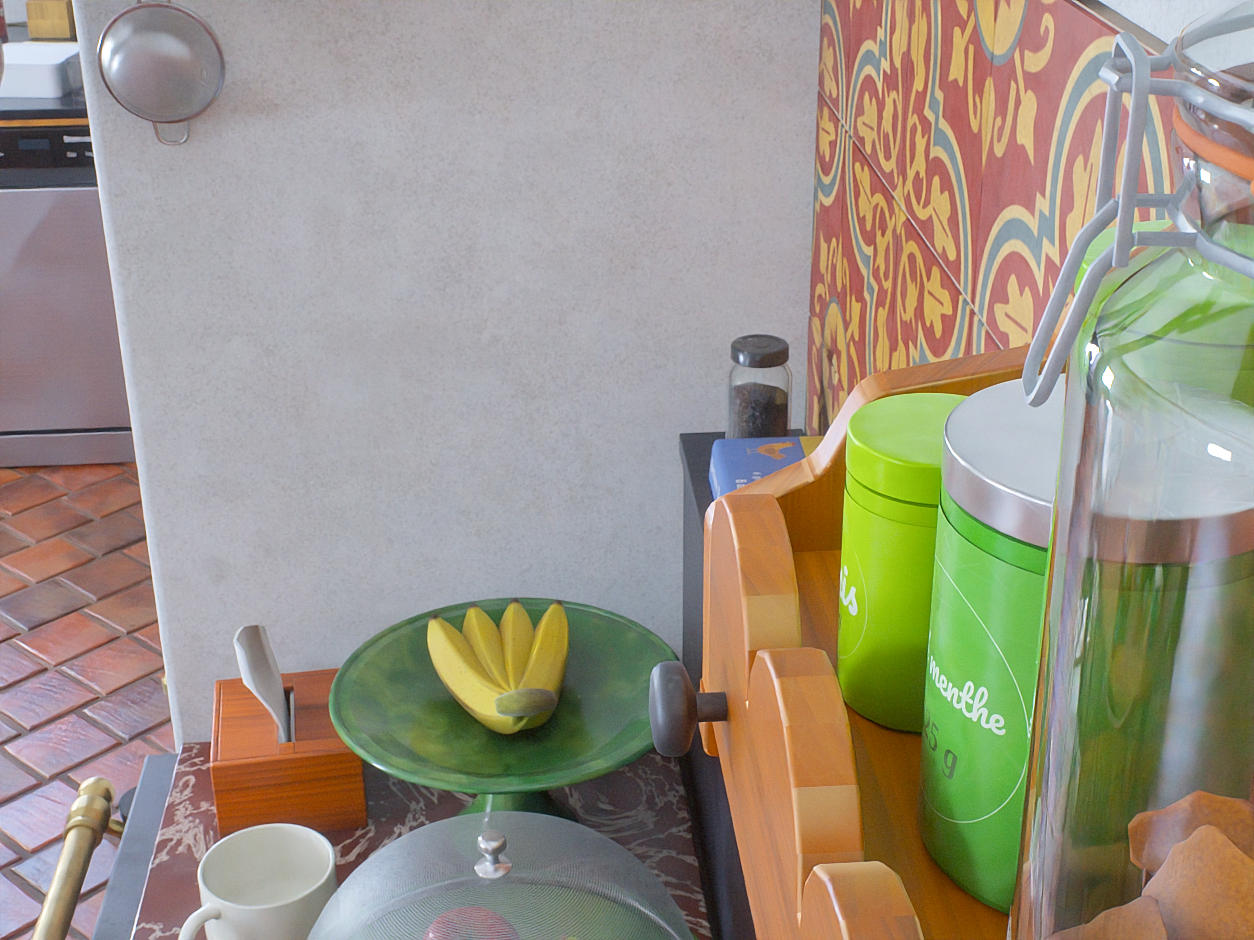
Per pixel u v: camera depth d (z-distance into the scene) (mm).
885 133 1243
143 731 3296
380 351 1581
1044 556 415
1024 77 908
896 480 502
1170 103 712
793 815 461
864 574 523
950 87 1059
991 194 978
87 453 4305
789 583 554
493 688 1479
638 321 1586
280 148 1498
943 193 1085
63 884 1575
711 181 1536
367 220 1529
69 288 4113
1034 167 897
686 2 1470
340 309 1561
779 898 491
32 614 3684
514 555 1676
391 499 1643
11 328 4144
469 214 1533
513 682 1484
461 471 1636
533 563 1681
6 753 3242
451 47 1472
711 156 1527
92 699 3394
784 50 1493
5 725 3315
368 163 1509
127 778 3159
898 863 481
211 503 1632
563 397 1612
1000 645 431
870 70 1286
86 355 4184
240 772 1542
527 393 1607
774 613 550
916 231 1163
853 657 538
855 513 520
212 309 1553
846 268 1405
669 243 1557
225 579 1665
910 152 1169
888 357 1261
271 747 1559
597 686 1555
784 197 1547
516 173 1521
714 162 1529
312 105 1485
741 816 572
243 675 1542
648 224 1548
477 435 1621
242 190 1511
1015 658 429
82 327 4155
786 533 568
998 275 970
